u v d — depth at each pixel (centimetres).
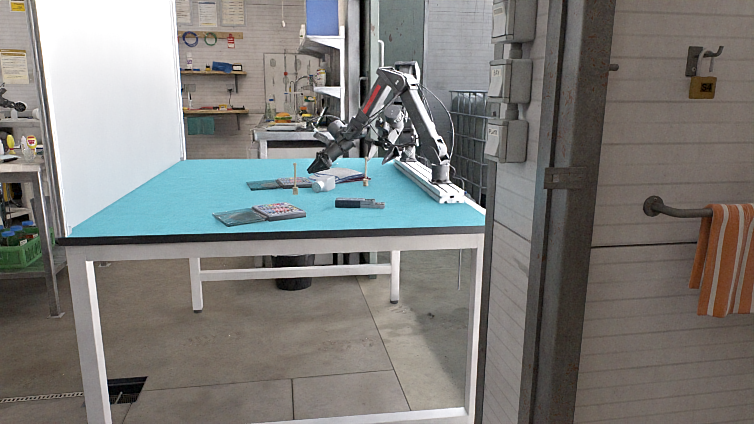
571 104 79.5
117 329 266.5
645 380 98.3
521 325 97.7
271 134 325.7
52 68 131.5
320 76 332.6
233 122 525.9
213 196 182.5
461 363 236.4
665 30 83.8
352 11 312.8
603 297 92.8
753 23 86.2
